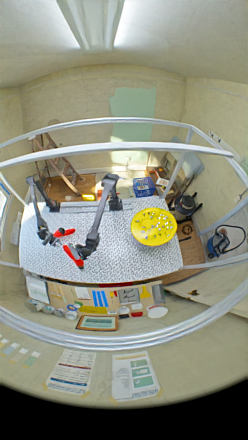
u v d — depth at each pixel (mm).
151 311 357
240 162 830
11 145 1327
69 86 1220
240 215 1856
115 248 985
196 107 1343
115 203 1122
